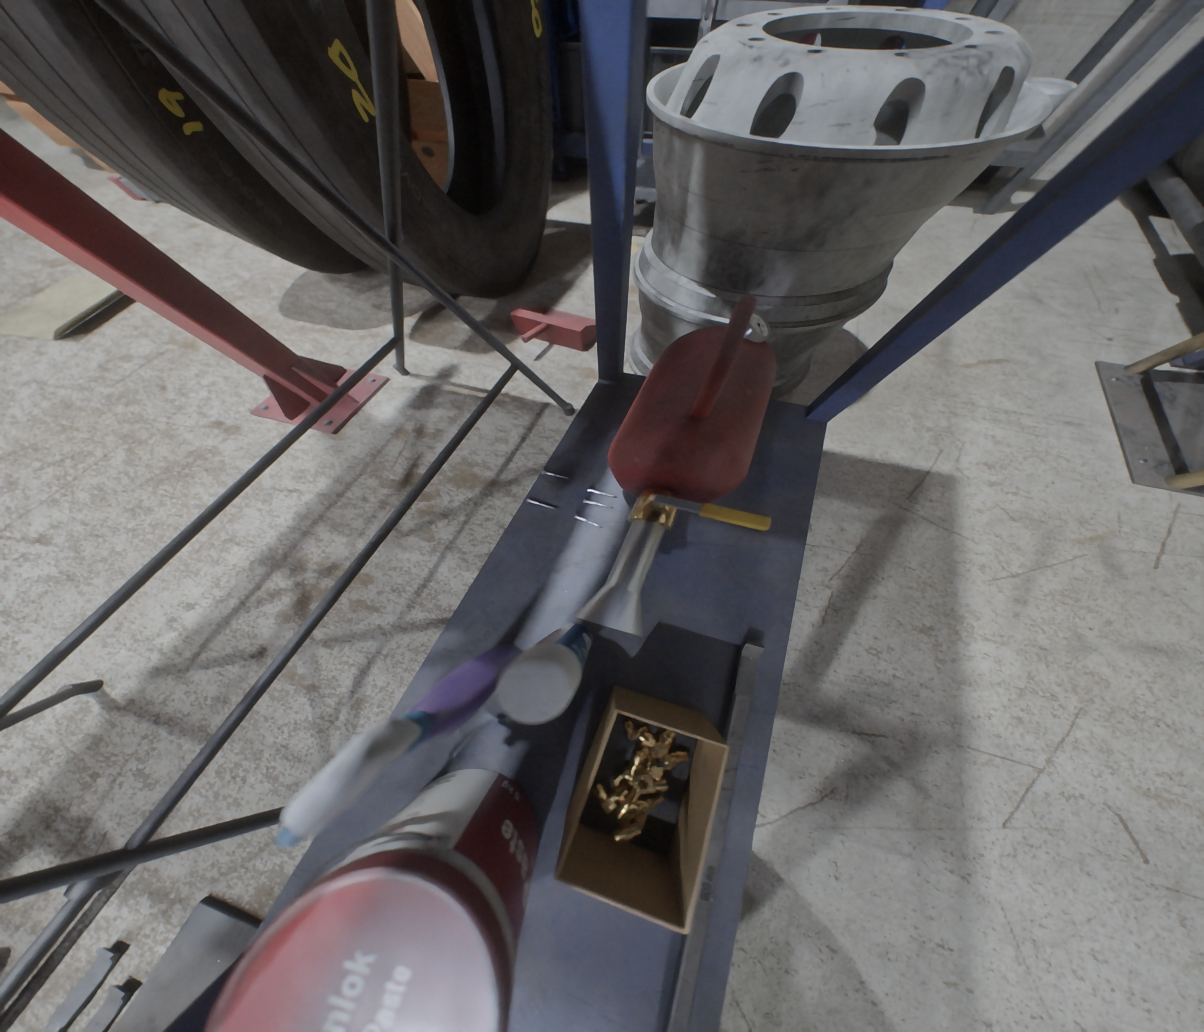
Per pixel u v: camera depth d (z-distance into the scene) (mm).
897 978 408
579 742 395
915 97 342
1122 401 809
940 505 698
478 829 290
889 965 413
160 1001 403
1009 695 541
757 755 386
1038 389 841
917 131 357
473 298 1052
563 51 1099
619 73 269
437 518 703
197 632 606
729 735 384
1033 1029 389
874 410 818
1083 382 850
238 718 407
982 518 683
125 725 541
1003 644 576
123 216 1338
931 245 1150
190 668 578
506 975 214
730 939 321
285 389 777
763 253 486
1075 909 432
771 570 485
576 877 286
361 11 740
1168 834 463
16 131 1799
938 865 453
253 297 1073
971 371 873
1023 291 1025
